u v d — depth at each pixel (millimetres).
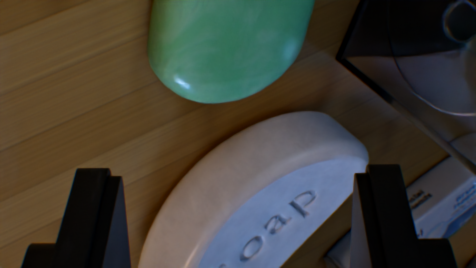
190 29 264
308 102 350
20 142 273
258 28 273
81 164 294
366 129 386
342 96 361
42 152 281
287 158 317
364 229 145
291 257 412
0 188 279
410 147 418
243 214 318
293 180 321
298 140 322
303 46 328
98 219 148
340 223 421
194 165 327
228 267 330
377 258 138
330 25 330
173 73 272
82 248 139
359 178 156
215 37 268
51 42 258
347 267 419
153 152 312
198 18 262
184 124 314
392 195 150
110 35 270
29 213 293
